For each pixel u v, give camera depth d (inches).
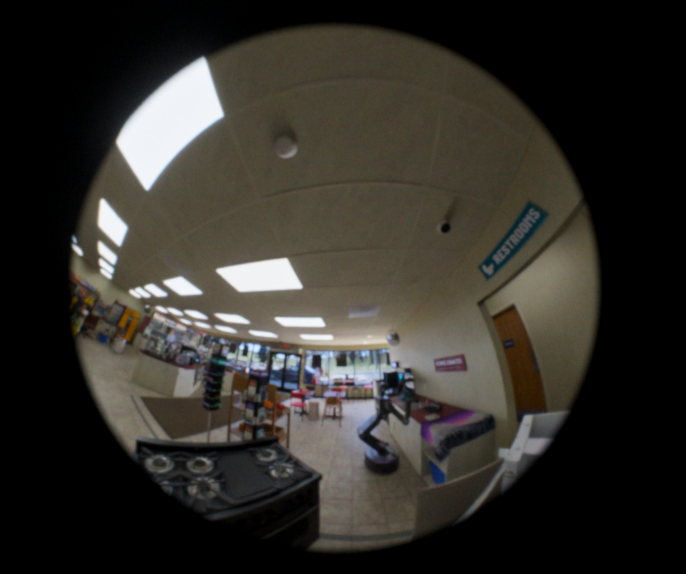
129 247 27.92
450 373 48.53
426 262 50.36
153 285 69.86
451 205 27.86
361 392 191.27
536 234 11.49
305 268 56.16
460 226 33.04
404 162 21.34
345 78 7.30
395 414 44.29
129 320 84.17
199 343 264.25
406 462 32.14
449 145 14.80
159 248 36.37
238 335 244.32
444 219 32.38
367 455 38.26
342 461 40.75
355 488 20.85
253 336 225.14
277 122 14.28
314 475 14.48
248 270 56.53
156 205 19.91
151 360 50.04
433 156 18.27
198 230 34.37
